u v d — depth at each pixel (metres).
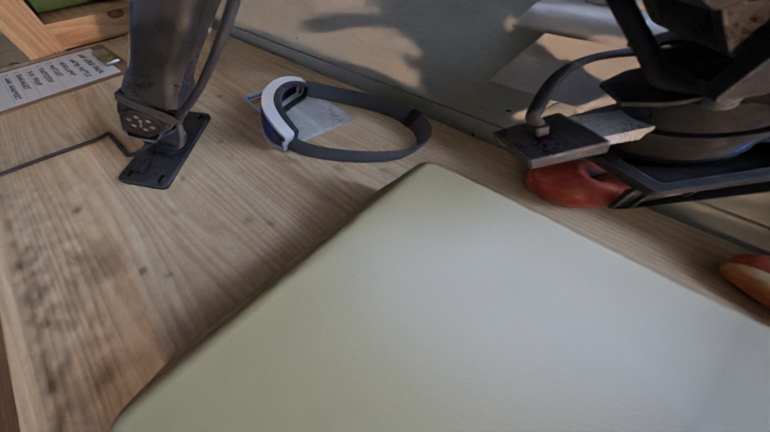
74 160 0.360
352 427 0.112
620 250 0.245
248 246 0.262
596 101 0.253
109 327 0.217
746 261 0.208
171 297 0.232
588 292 0.145
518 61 0.276
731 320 0.133
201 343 0.139
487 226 0.175
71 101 0.468
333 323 0.139
